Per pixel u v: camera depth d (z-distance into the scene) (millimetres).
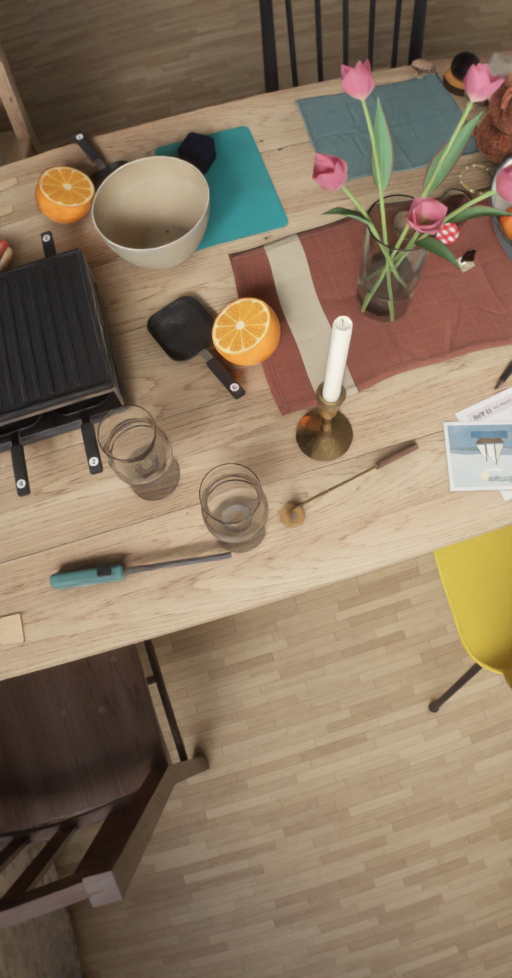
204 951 1361
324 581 886
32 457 954
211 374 984
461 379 969
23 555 910
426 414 954
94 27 2275
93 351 876
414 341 988
